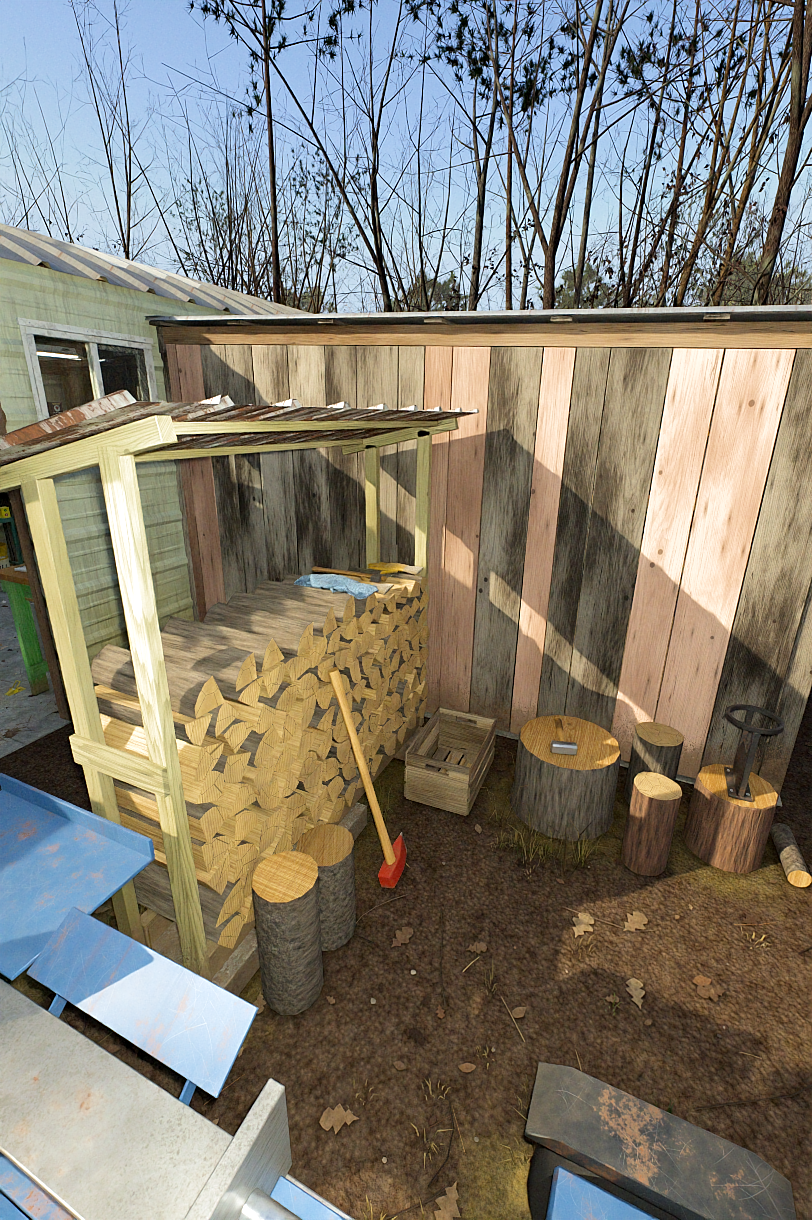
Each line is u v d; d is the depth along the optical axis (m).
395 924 1.902
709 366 2.123
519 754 2.399
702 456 2.223
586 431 2.376
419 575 2.659
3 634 4.256
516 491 2.581
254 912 1.538
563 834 2.196
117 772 1.367
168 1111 0.809
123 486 1.082
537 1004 1.652
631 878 2.110
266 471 3.149
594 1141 0.974
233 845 1.549
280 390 2.951
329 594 1.994
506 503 2.619
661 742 2.355
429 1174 1.277
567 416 2.390
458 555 2.804
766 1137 1.354
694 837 2.225
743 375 2.087
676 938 1.869
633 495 2.374
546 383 2.386
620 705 2.681
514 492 2.587
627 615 2.538
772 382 2.057
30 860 1.278
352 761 2.160
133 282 3.082
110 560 3.160
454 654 2.989
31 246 2.811
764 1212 0.892
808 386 2.016
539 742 2.375
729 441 2.169
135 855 1.298
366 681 2.164
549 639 2.733
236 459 3.213
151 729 1.283
